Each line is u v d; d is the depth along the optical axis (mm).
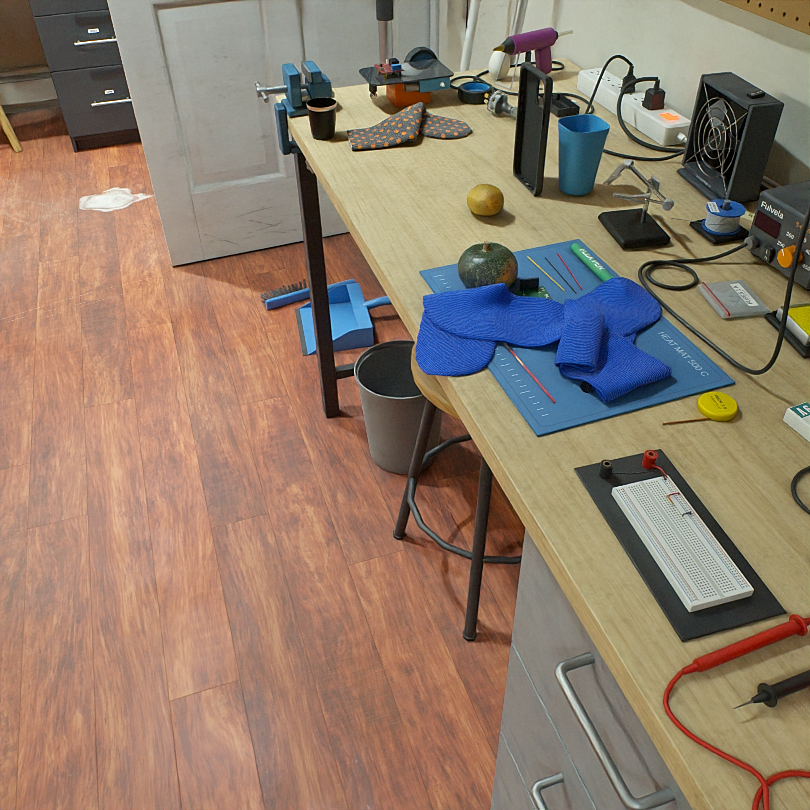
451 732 1339
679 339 869
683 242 1039
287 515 1720
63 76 3067
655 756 591
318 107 1329
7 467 1851
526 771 938
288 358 2157
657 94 1296
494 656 1448
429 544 1651
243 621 1515
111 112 3205
